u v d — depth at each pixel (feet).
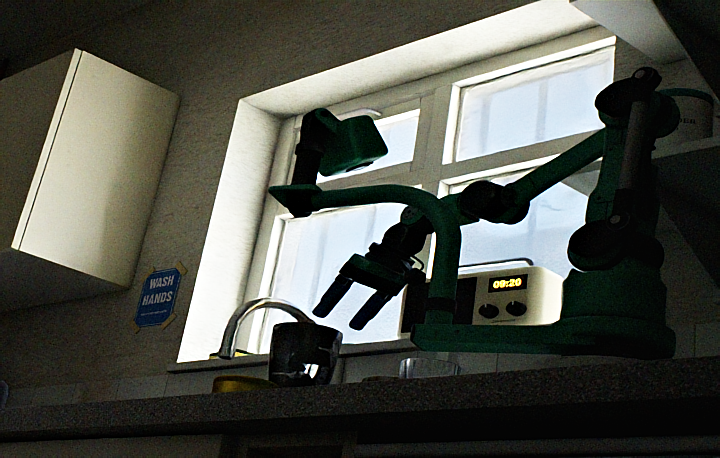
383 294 4.932
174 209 8.856
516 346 3.847
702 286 5.415
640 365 3.132
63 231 8.513
